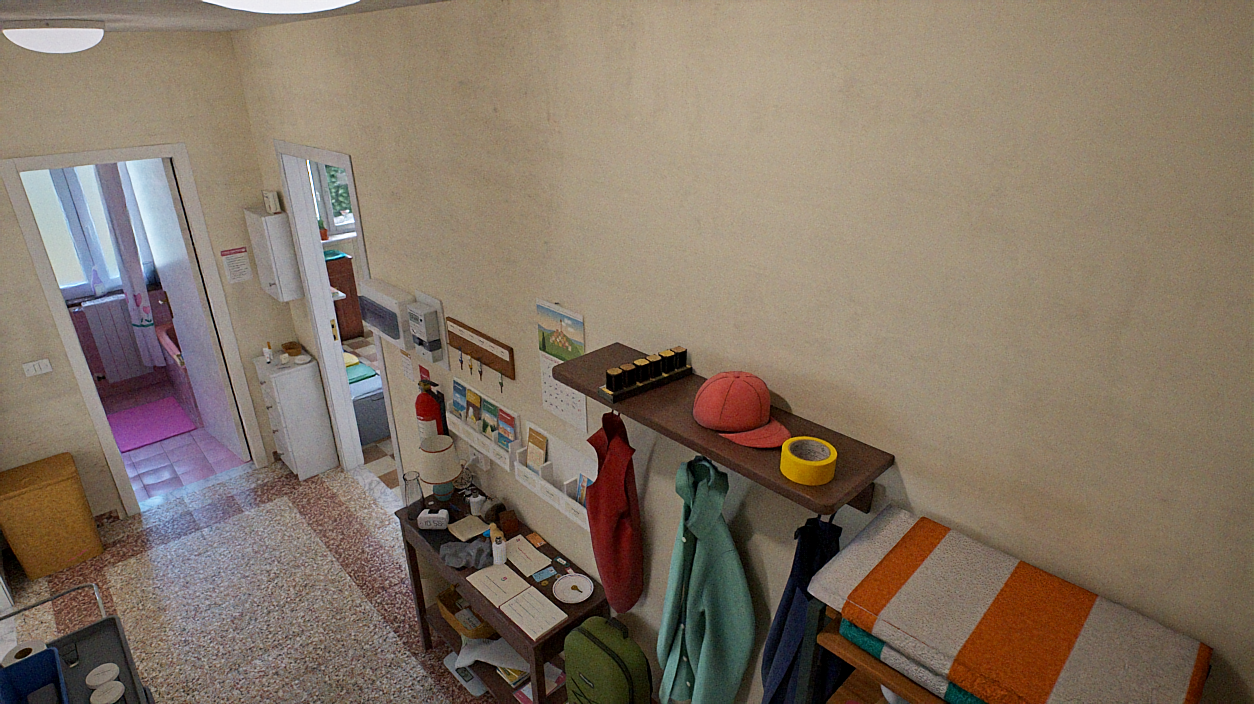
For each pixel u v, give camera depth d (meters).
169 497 4.316
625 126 1.714
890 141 1.229
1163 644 1.061
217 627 3.314
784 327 1.527
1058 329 1.112
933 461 1.348
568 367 1.829
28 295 3.502
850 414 1.463
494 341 2.506
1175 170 0.941
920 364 1.310
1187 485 1.037
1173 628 1.108
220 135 3.898
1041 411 1.168
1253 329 0.926
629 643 2.125
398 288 3.055
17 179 3.333
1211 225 0.929
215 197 3.973
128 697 1.973
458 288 2.628
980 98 1.099
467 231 2.452
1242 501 0.990
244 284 4.223
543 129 1.961
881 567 1.236
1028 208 1.094
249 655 3.155
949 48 1.112
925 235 1.231
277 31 3.259
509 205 2.203
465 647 2.905
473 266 2.492
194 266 4.114
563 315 2.145
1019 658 1.045
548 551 2.625
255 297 4.291
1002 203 1.120
